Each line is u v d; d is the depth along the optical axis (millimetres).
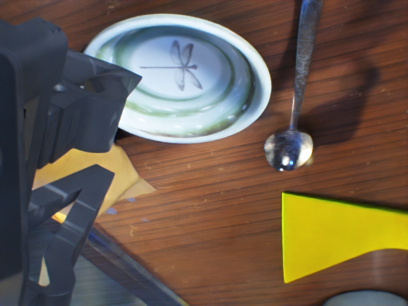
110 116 199
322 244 510
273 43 335
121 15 326
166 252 547
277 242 518
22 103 156
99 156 373
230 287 599
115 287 725
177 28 317
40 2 322
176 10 320
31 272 788
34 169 187
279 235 508
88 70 244
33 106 171
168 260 560
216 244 528
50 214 278
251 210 478
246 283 589
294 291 596
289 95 368
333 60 342
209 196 466
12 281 180
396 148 402
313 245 512
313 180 439
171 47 330
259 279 579
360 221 474
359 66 344
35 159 184
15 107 154
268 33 329
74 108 190
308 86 360
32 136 176
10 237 173
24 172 165
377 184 437
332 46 333
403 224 472
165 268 574
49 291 238
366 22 318
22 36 159
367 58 338
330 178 435
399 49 331
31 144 177
